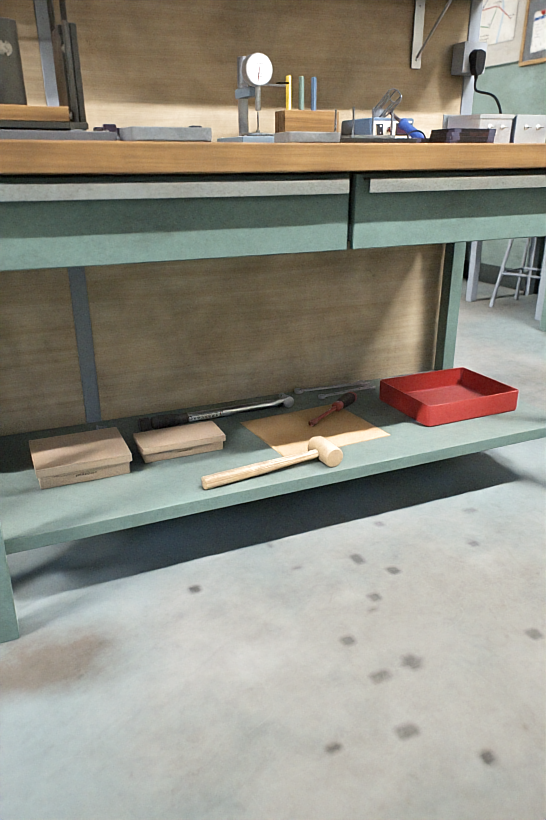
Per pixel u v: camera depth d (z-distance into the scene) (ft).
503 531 5.067
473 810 2.914
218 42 5.163
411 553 4.785
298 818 2.877
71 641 3.929
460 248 6.463
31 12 4.606
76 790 3.011
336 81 5.653
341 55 5.596
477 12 5.964
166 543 4.922
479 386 6.263
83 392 5.643
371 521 5.210
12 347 5.292
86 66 4.848
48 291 5.260
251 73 4.616
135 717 3.394
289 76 5.113
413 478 5.911
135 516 4.183
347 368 6.704
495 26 13.894
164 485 4.534
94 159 3.117
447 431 5.418
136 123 5.113
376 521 5.209
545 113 13.058
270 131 5.562
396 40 5.752
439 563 4.667
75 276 5.294
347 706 3.454
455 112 6.226
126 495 4.401
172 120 5.213
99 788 3.019
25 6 4.581
